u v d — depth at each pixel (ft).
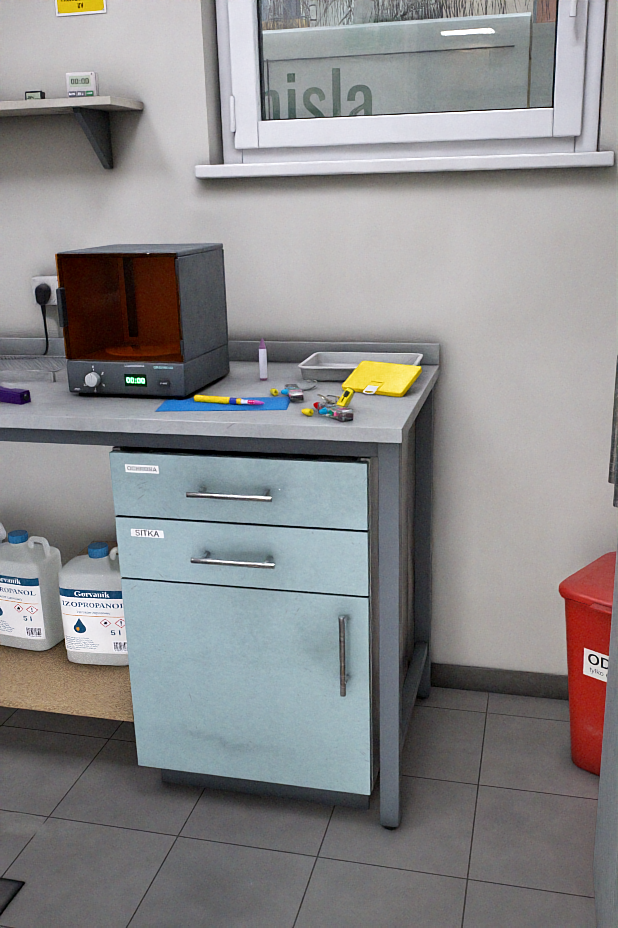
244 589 6.003
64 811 6.627
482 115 6.932
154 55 7.147
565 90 6.749
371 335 7.371
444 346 7.258
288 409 5.910
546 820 6.395
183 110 7.215
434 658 8.060
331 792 6.589
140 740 6.558
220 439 5.817
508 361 7.172
